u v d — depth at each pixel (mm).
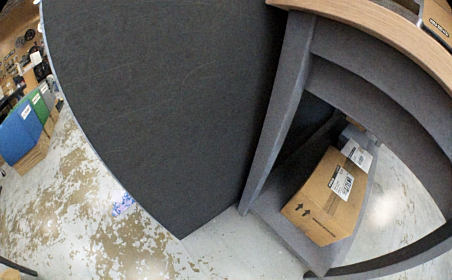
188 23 155
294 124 688
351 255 589
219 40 201
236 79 280
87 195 746
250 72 291
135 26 118
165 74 187
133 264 543
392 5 54
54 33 54
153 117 217
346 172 522
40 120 854
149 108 203
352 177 505
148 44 144
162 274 540
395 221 679
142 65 157
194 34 172
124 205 738
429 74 58
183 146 302
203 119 293
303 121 769
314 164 810
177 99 227
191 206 501
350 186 475
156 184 315
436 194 90
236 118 361
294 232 548
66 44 74
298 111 620
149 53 153
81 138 1101
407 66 86
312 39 188
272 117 335
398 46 73
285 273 573
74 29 71
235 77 275
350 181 491
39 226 458
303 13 164
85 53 98
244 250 661
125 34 117
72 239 521
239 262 619
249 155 550
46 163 834
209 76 237
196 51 193
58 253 417
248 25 209
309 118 824
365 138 885
